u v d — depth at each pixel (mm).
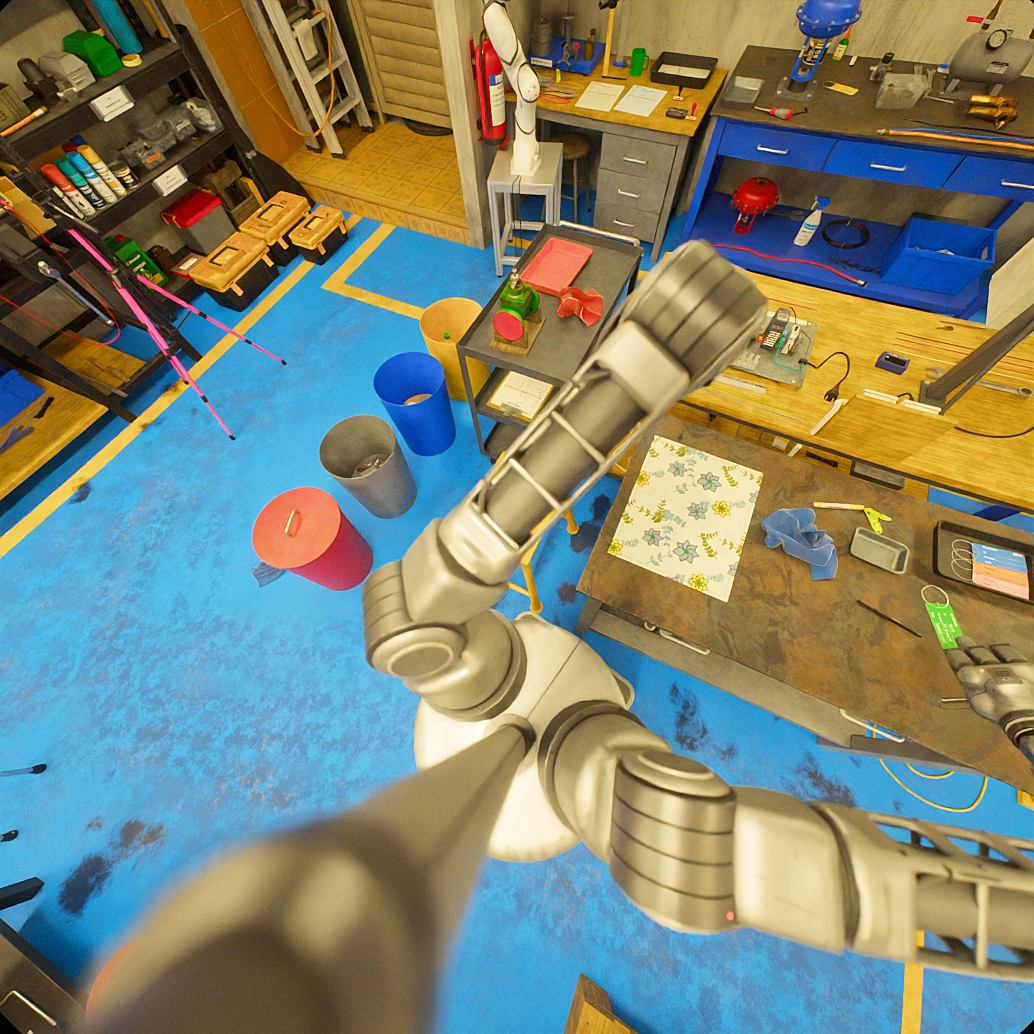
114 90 2294
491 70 2251
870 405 1137
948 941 415
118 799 1696
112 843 1637
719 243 2767
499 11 1944
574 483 450
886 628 1105
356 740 1749
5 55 2137
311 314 2873
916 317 1493
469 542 455
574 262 1767
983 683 872
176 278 2886
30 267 1844
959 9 2084
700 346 364
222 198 2953
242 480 2317
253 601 2020
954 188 2064
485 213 2934
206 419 2510
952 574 1159
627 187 2659
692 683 1798
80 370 2487
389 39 3149
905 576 1162
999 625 1101
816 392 1370
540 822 610
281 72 3083
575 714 633
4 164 2193
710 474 1321
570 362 1529
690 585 1172
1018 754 982
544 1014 1394
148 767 1737
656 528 1249
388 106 3512
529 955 1452
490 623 652
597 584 1184
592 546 2082
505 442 2204
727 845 406
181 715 1815
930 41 2195
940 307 2460
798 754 1673
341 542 1719
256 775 1708
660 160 2472
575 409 426
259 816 1649
